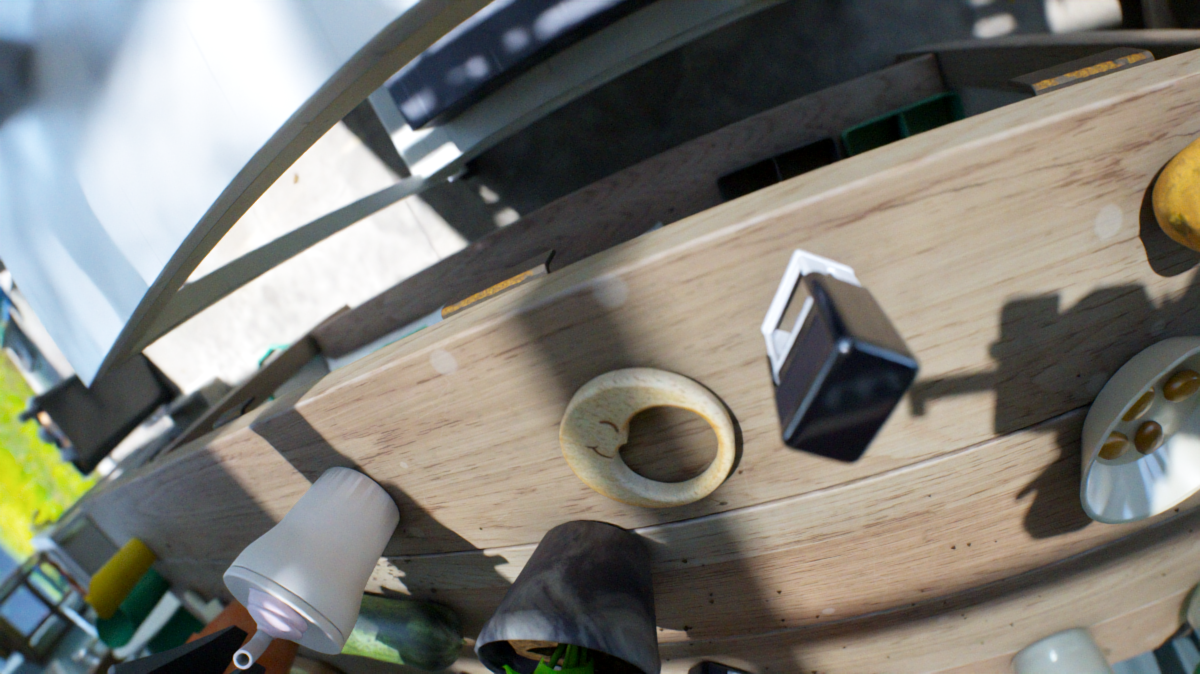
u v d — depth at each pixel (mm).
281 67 129
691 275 166
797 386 118
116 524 507
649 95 839
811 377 110
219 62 129
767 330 165
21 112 150
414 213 1046
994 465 186
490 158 949
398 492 263
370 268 1136
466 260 889
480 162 957
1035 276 141
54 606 1406
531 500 243
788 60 763
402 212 1042
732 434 187
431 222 1045
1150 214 118
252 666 170
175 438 1560
